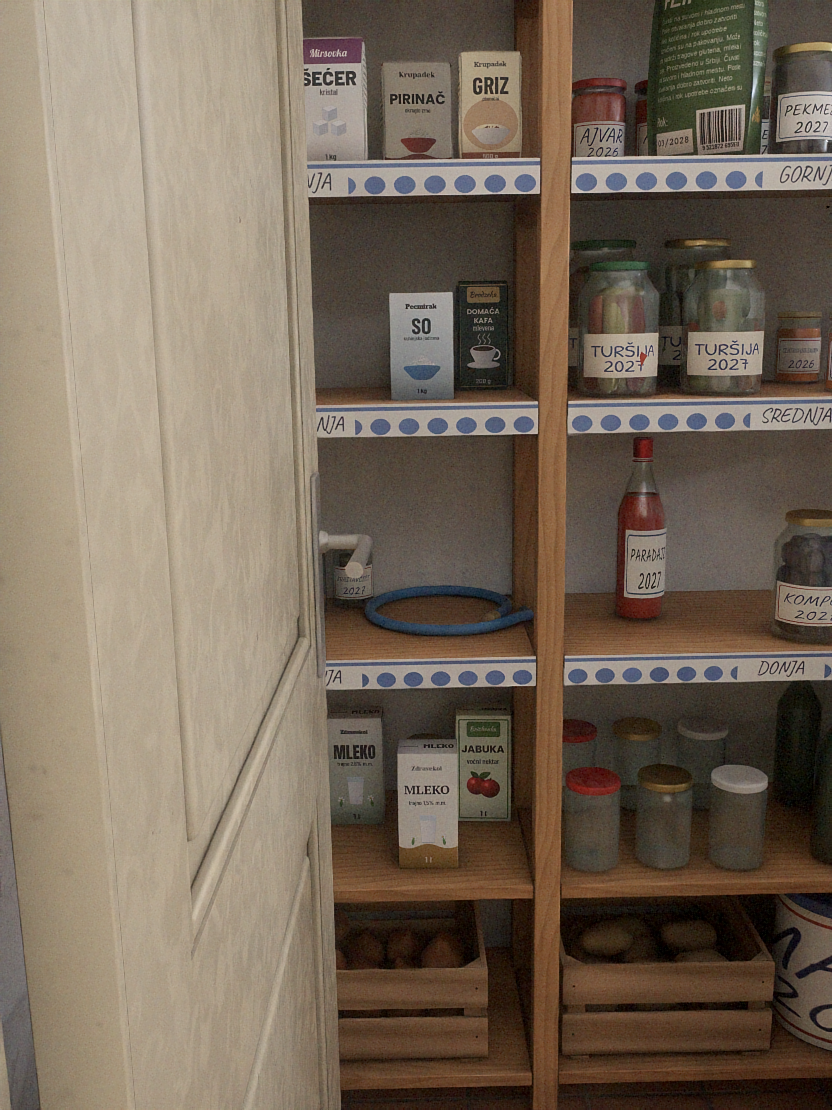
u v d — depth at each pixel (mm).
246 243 812
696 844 1796
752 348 1534
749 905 2107
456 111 1784
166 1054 539
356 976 1736
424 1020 1755
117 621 466
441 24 1755
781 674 1603
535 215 1587
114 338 466
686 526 1941
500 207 1818
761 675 1603
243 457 790
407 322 1546
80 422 421
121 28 481
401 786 1702
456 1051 1768
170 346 579
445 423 1516
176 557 594
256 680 834
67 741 439
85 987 463
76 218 419
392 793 2005
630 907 2104
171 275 583
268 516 901
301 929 1079
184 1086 575
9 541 421
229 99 752
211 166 689
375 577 1954
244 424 795
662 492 1927
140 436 505
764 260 1843
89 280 433
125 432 481
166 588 553
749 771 1728
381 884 1686
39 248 397
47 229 395
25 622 428
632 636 1680
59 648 430
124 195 483
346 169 1441
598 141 1663
